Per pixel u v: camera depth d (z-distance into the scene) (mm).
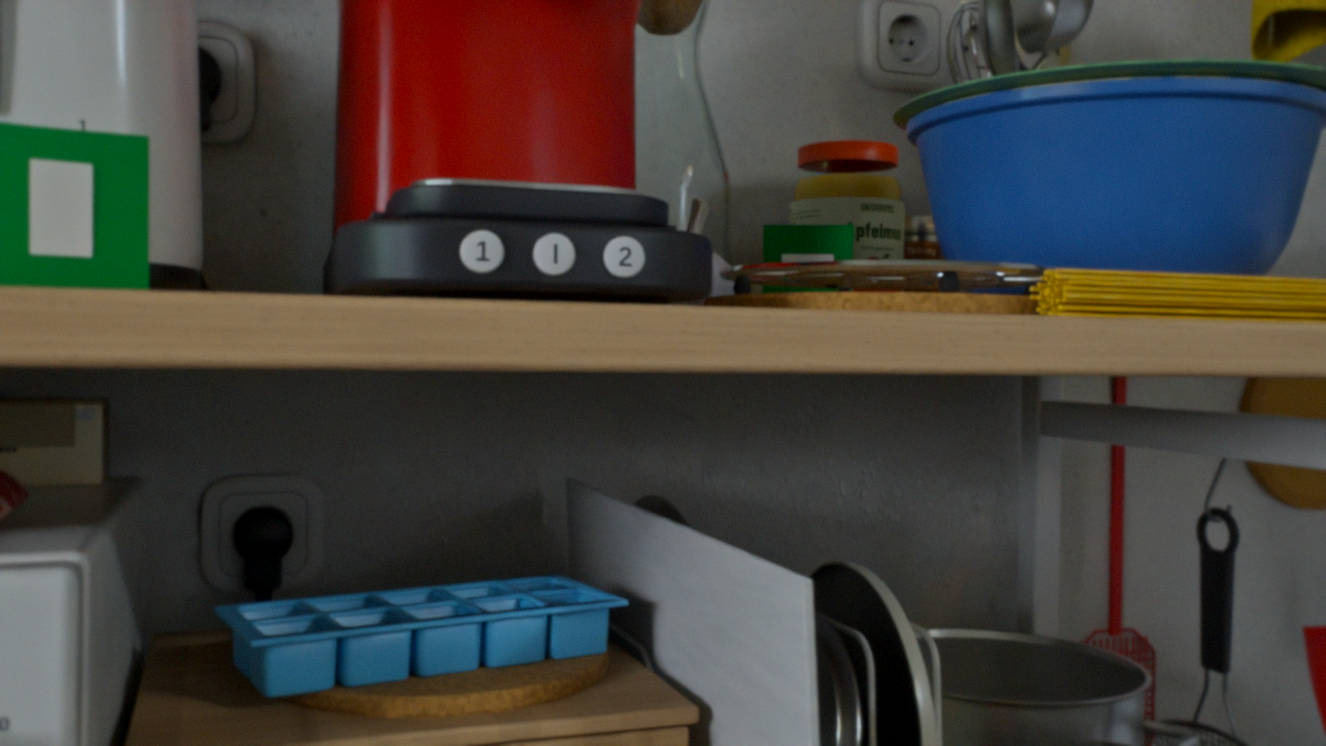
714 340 475
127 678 650
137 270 464
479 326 445
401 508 892
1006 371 519
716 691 612
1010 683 988
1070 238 662
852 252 805
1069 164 652
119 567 600
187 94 523
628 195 496
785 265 572
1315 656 796
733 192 970
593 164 607
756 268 586
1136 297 551
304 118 864
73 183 450
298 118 863
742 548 980
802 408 994
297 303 425
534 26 595
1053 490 1020
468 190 477
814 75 990
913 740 753
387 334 435
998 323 516
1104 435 940
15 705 451
